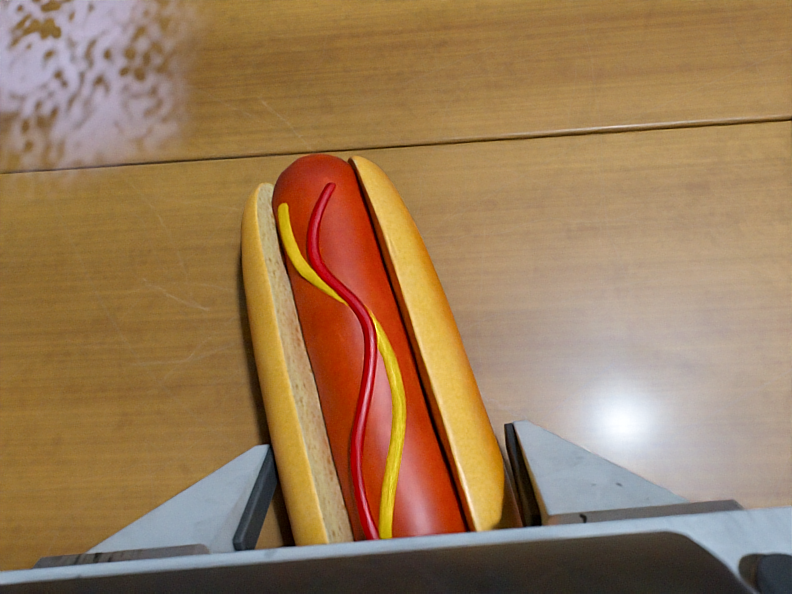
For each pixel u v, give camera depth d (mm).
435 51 179
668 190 158
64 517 143
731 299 147
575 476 100
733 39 172
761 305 146
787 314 144
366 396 113
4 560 141
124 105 182
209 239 165
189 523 100
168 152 175
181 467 144
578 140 165
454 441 110
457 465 109
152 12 194
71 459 147
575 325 148
